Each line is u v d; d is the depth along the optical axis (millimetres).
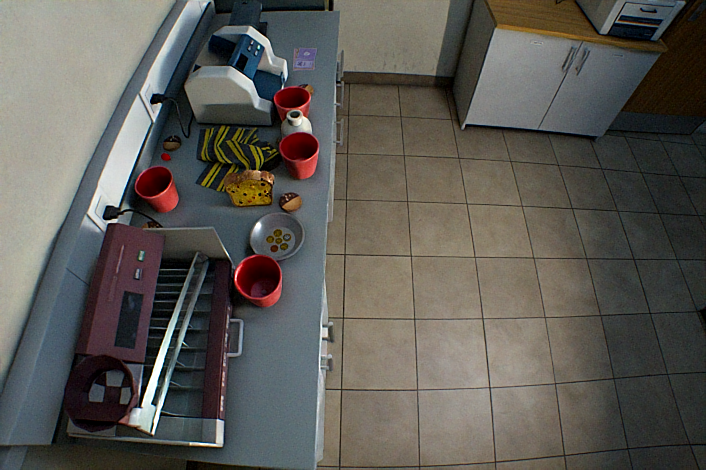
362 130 2442
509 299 1909
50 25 678
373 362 1753
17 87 615
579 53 1869
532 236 2091
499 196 2218
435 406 1657
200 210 1065
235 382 845
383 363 1751
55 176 738
